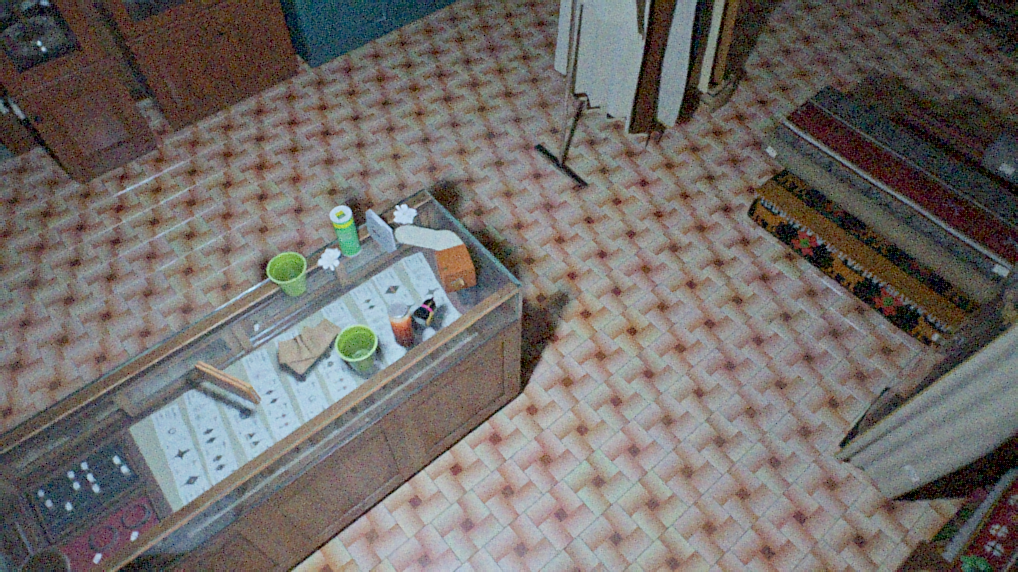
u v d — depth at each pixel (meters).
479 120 3.891
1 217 3.461
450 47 4.273
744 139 3.815
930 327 2.918
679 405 2.889
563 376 2.964
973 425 2.106
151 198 3.540
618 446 2.784
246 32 3.675
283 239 3.389
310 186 3.594
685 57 3.150
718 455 2.764
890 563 2.529
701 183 3.621
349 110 3.934
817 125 3.081
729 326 3.114
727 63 4.198
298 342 2.011
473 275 2.143
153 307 3.156
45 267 3.283
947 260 2.870
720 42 3.500
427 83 4.074
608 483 2.696
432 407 2.374
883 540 2.576
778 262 3.325
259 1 3.609
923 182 2.882
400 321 1.935
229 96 3.855
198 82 3.678
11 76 3.005
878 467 2.598
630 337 3.078
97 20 3.543
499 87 4.057
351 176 3.636
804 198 3.208
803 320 3.135
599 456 2.759
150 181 3.608
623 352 3.034
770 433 2.819
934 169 2.927
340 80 4.085
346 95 4.009
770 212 3.280
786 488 2.688
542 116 3.913
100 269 3.278
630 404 2.891
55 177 3.622
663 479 2.706
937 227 2.813
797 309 3.169
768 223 3.308
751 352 3.037
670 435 2.812
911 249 2.954
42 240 3.378
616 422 2.844
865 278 3.053
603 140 3.803
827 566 2.522
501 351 2.457
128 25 3.254
